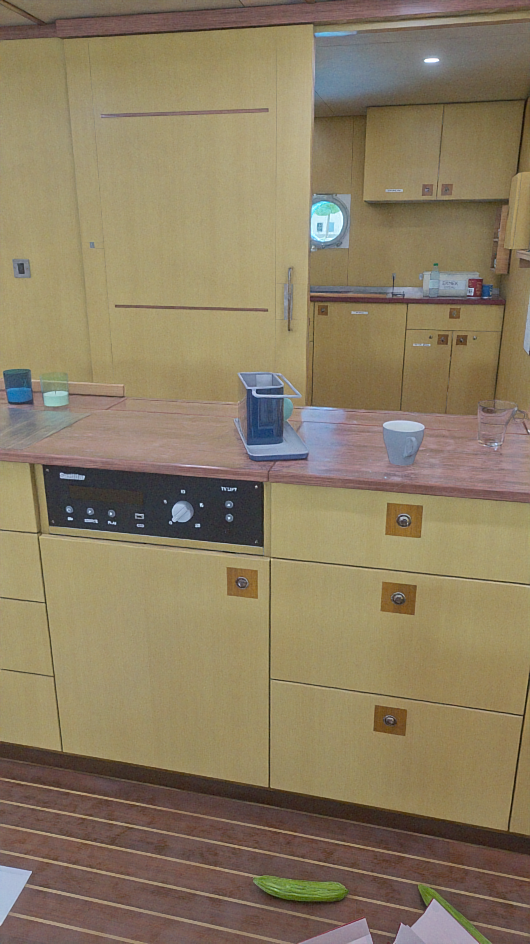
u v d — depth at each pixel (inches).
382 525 52.75
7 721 68.25
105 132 106.84
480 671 54.81
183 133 104.28
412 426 55.06
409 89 151.68
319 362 187.99
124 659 62.53
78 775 68.74
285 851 60.36
